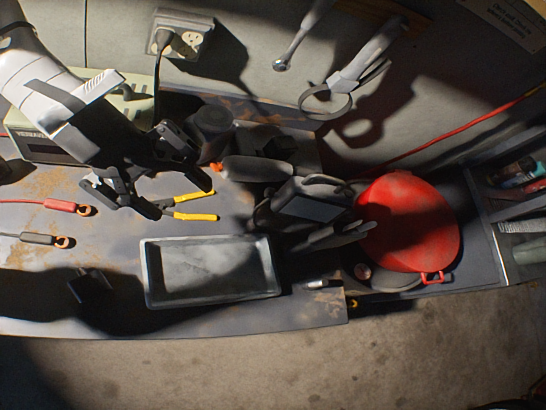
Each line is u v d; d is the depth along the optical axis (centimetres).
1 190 48.3
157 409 105.0
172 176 63.6
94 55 53.1
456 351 175.0
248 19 49.2
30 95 23.5
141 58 56.0
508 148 92.8
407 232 82.0
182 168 32.4
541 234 112.6
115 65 56.8
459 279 106.2
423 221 86.5
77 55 52.3
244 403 118.9
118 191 33.1
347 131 89.6
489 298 210.7
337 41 55.5
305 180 53.4
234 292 56.7
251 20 49.5
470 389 164.1
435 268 81.4
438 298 190.2
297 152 79.8
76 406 93.3
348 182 104.2
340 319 62.0
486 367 178.0
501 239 96.4
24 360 94.7
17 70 22.0
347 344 151.6
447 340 176.6
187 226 59.8
